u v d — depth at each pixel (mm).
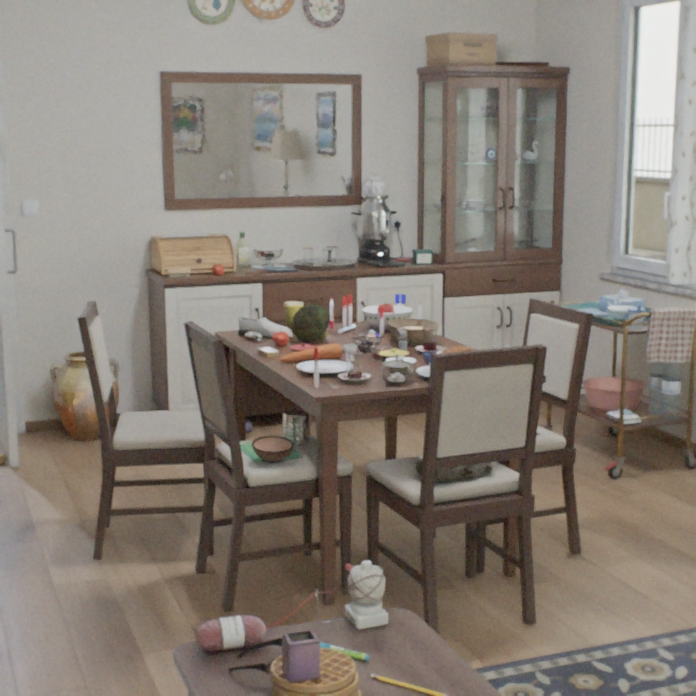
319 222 6506
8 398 5386
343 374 3902
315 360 3754
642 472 5368
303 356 4175
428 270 6277
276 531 4596
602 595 3955
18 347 6006
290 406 5027
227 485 3855
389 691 2366
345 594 3971
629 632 3663
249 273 5984
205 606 3875
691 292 5532
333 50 6356
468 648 3555
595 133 6264
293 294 6027
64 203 5973
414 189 6684
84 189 5997
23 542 4482
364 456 5646
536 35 6770
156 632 3675
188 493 5080
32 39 5772
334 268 6134
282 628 2667
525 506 3686
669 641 3590
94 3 5850
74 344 6123
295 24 6251
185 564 4250
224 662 2497
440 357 3390
